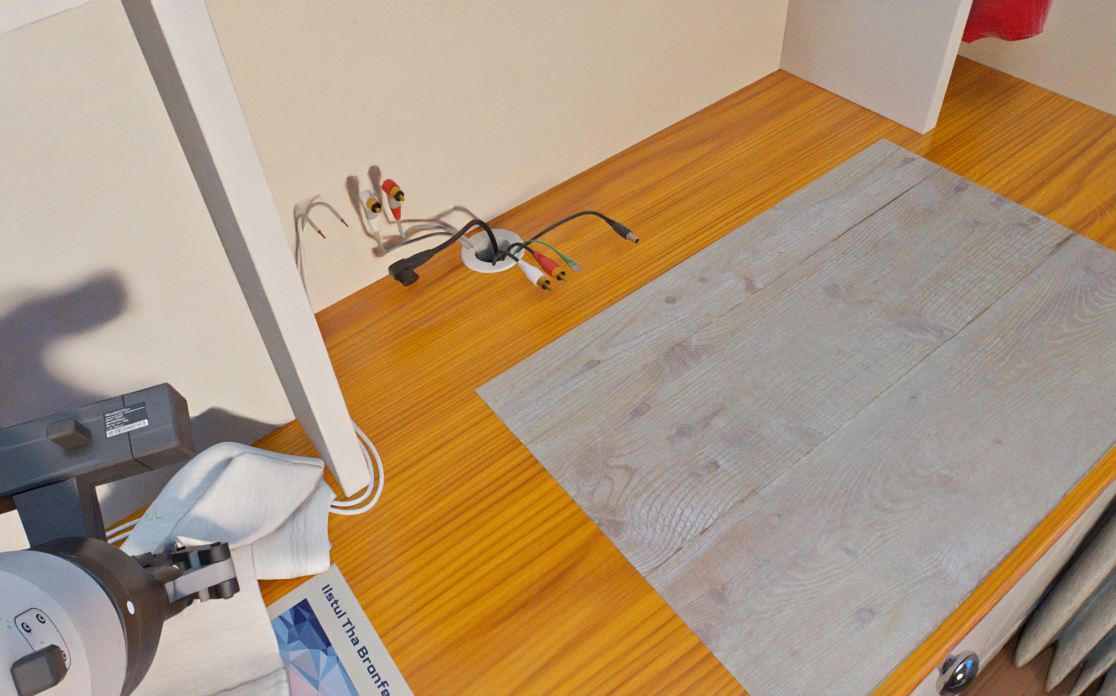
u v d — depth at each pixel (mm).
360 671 486
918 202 734
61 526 346
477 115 703
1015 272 659
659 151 833
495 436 599
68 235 450
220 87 363
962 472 535
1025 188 734
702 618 486
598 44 742
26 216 431
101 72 415
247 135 383
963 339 615
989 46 877
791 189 767
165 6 331
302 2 558
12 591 246
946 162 772
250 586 492
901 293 656
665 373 623
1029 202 720
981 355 603
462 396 630
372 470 586
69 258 457
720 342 639
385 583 525
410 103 656
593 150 815
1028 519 507
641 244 733
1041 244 679
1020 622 1101
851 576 494
